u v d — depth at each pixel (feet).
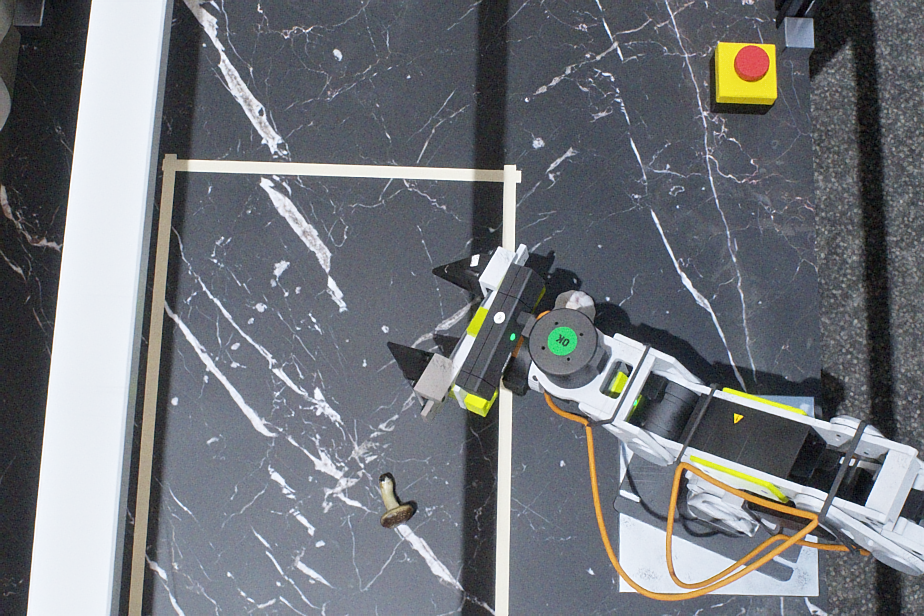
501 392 4.480
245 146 4.691
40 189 4.651
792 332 4.533
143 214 1.765
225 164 4.673
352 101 4.733
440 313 4.546
